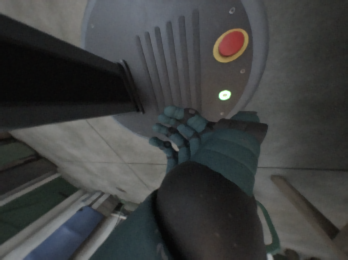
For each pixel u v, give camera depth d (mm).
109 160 966
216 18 113
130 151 740
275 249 338
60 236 1286
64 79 102
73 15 340
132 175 998
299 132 324
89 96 124
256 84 137
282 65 252
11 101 74
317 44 218
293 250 805
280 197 518
